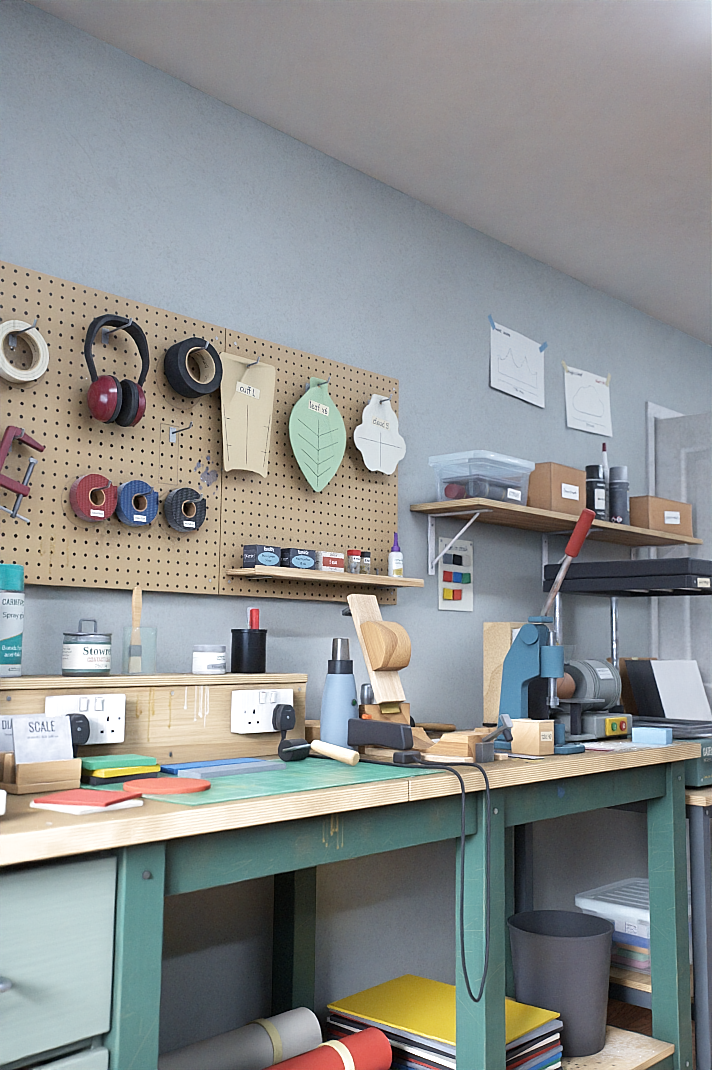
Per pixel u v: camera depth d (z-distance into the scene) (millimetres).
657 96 2453
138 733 1967
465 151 2728
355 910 2649
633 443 3885
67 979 1365
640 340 3977
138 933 1436
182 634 2306
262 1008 2406
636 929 2965
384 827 1836
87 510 2076
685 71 2348
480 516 2998
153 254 2315
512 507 2854
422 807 1915
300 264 2653
